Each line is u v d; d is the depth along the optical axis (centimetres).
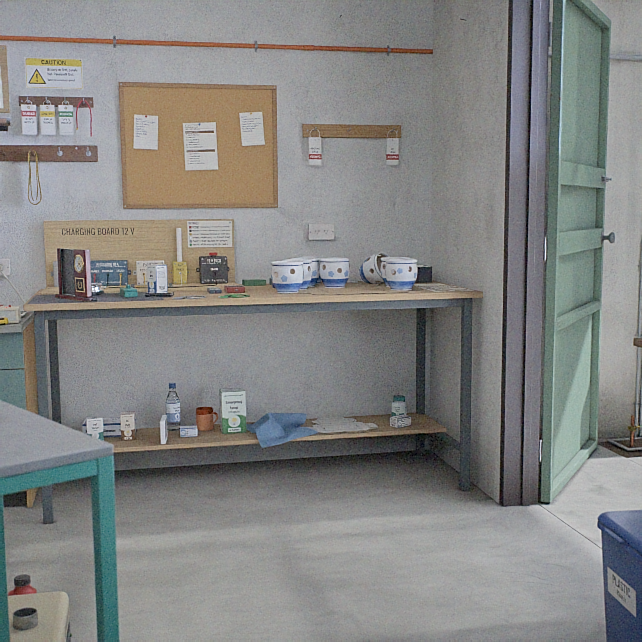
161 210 405.3
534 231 347.9
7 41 383.3
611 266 455.8
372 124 421.0
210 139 404.9
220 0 399.7
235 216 412.6
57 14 386.2
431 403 441.9
